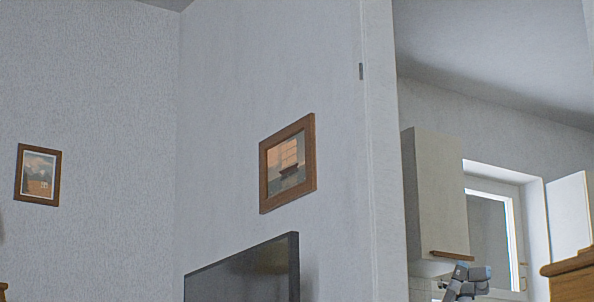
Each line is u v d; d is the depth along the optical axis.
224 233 3.837
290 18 3.685
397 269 3.007
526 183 5.905
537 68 5.271
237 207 3.782
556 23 4.752
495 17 4.692
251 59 3.897
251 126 3.799
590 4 2.370
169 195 4.279
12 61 4.017
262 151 3.645
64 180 4.004
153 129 4.330
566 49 5.040
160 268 4.146
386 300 2.946
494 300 5.548
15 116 3.955
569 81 5.444
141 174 4.228
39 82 4.065
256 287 3.064
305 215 3.358
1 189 3.827
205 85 4.219
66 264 3.899
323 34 3.462
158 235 4.188
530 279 5.739
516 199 5.881
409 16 4.678
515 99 5.693
